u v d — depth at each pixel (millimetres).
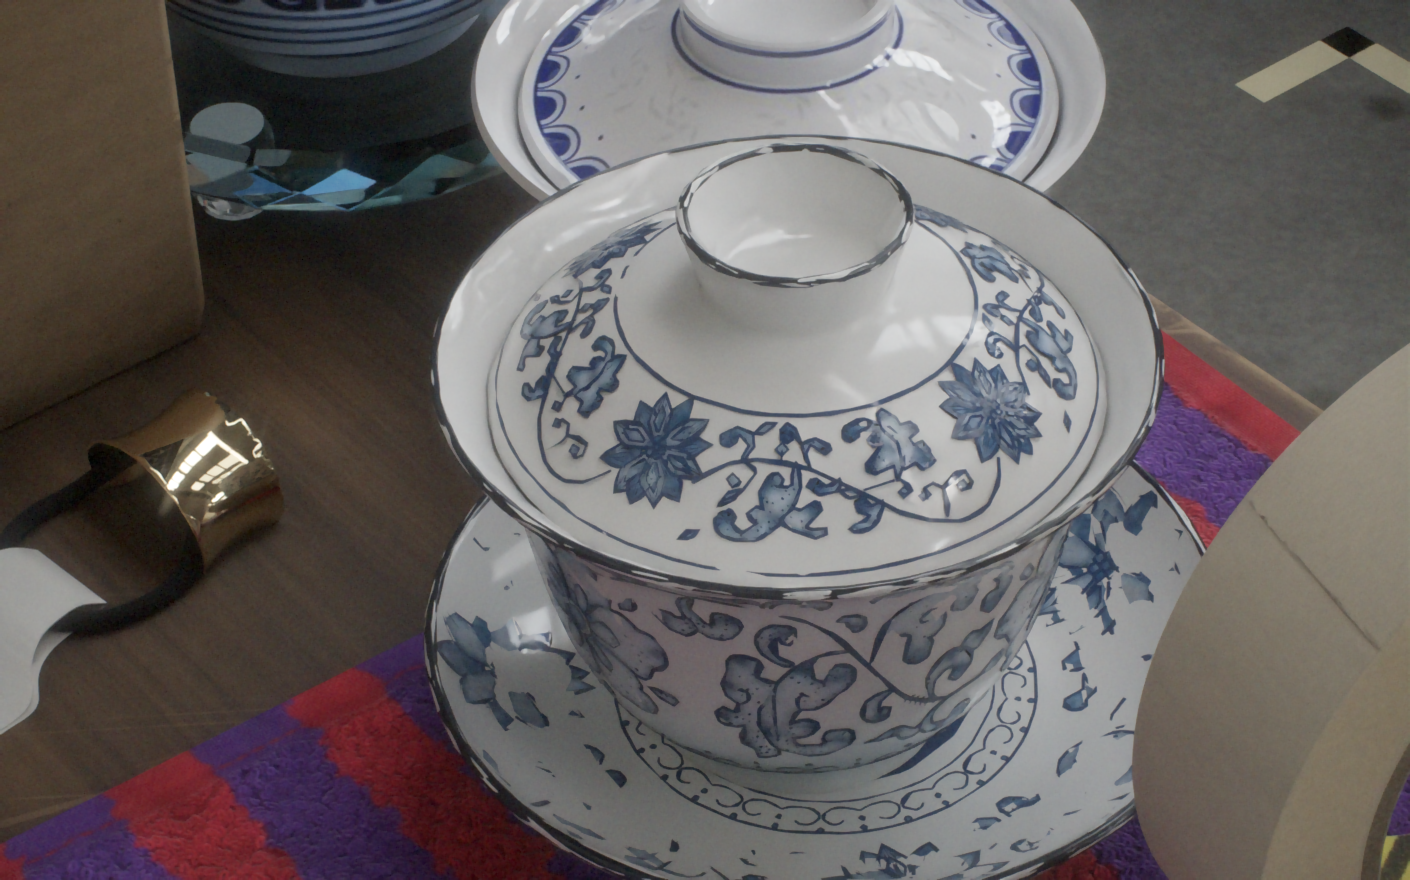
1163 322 616
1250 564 433
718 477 467
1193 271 2099
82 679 557
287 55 632
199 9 617
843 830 512
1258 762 429
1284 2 2306
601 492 472
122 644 562
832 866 505
